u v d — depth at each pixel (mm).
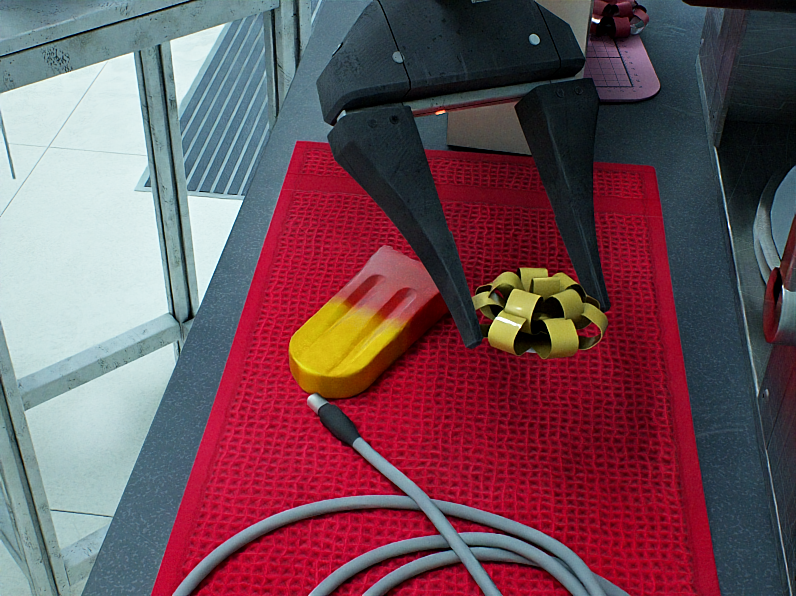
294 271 711
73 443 1849
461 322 519
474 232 748
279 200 772
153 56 1577
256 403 620
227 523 556
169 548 543
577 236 550
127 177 2456
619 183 798
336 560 540
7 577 1642
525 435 606
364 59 517
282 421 610
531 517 563
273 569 535
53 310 2107
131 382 1962
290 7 1251
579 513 566
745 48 808
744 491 582
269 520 549
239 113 2668
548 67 556
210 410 619
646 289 706
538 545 543
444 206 770
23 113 2656
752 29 799
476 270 716
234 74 2814
